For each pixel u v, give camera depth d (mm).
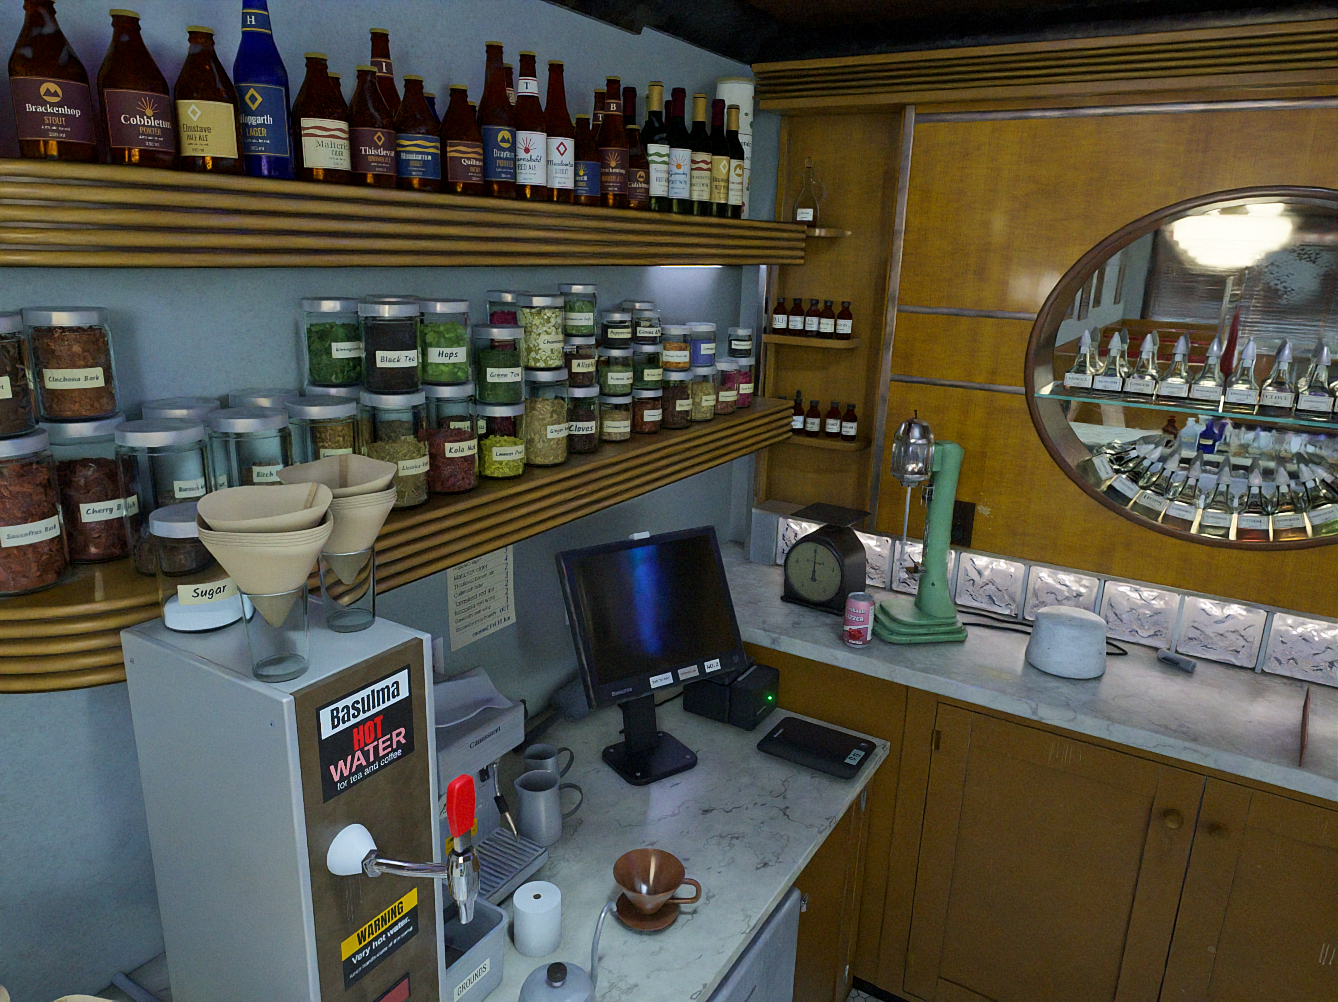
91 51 1096
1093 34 2016
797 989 1872
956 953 2109
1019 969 2035
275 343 1371
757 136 2489
